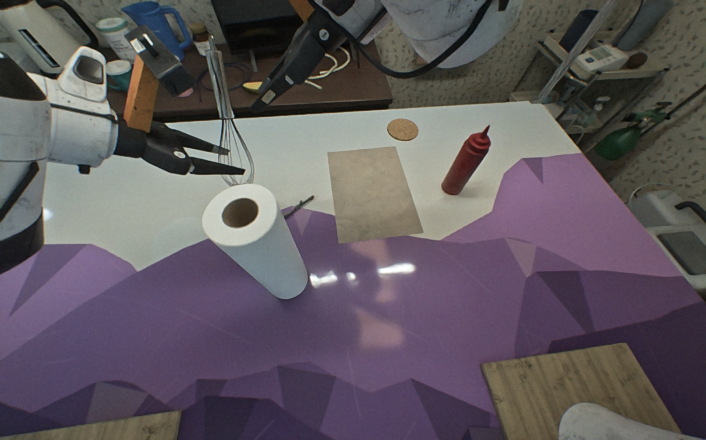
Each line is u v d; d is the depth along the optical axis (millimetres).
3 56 183
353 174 686
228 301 506
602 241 596
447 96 1450
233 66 967
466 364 458
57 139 247
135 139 311
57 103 243
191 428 403
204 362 450
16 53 914
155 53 268
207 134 756
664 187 1117
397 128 779
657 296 530
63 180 655
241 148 729
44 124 195
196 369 444
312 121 798
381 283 532
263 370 446
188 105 843
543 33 1208
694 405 433
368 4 237
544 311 509
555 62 1089
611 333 490
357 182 672
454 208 636
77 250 555
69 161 270
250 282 527
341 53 1041
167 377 437
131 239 572
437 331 485
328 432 404
